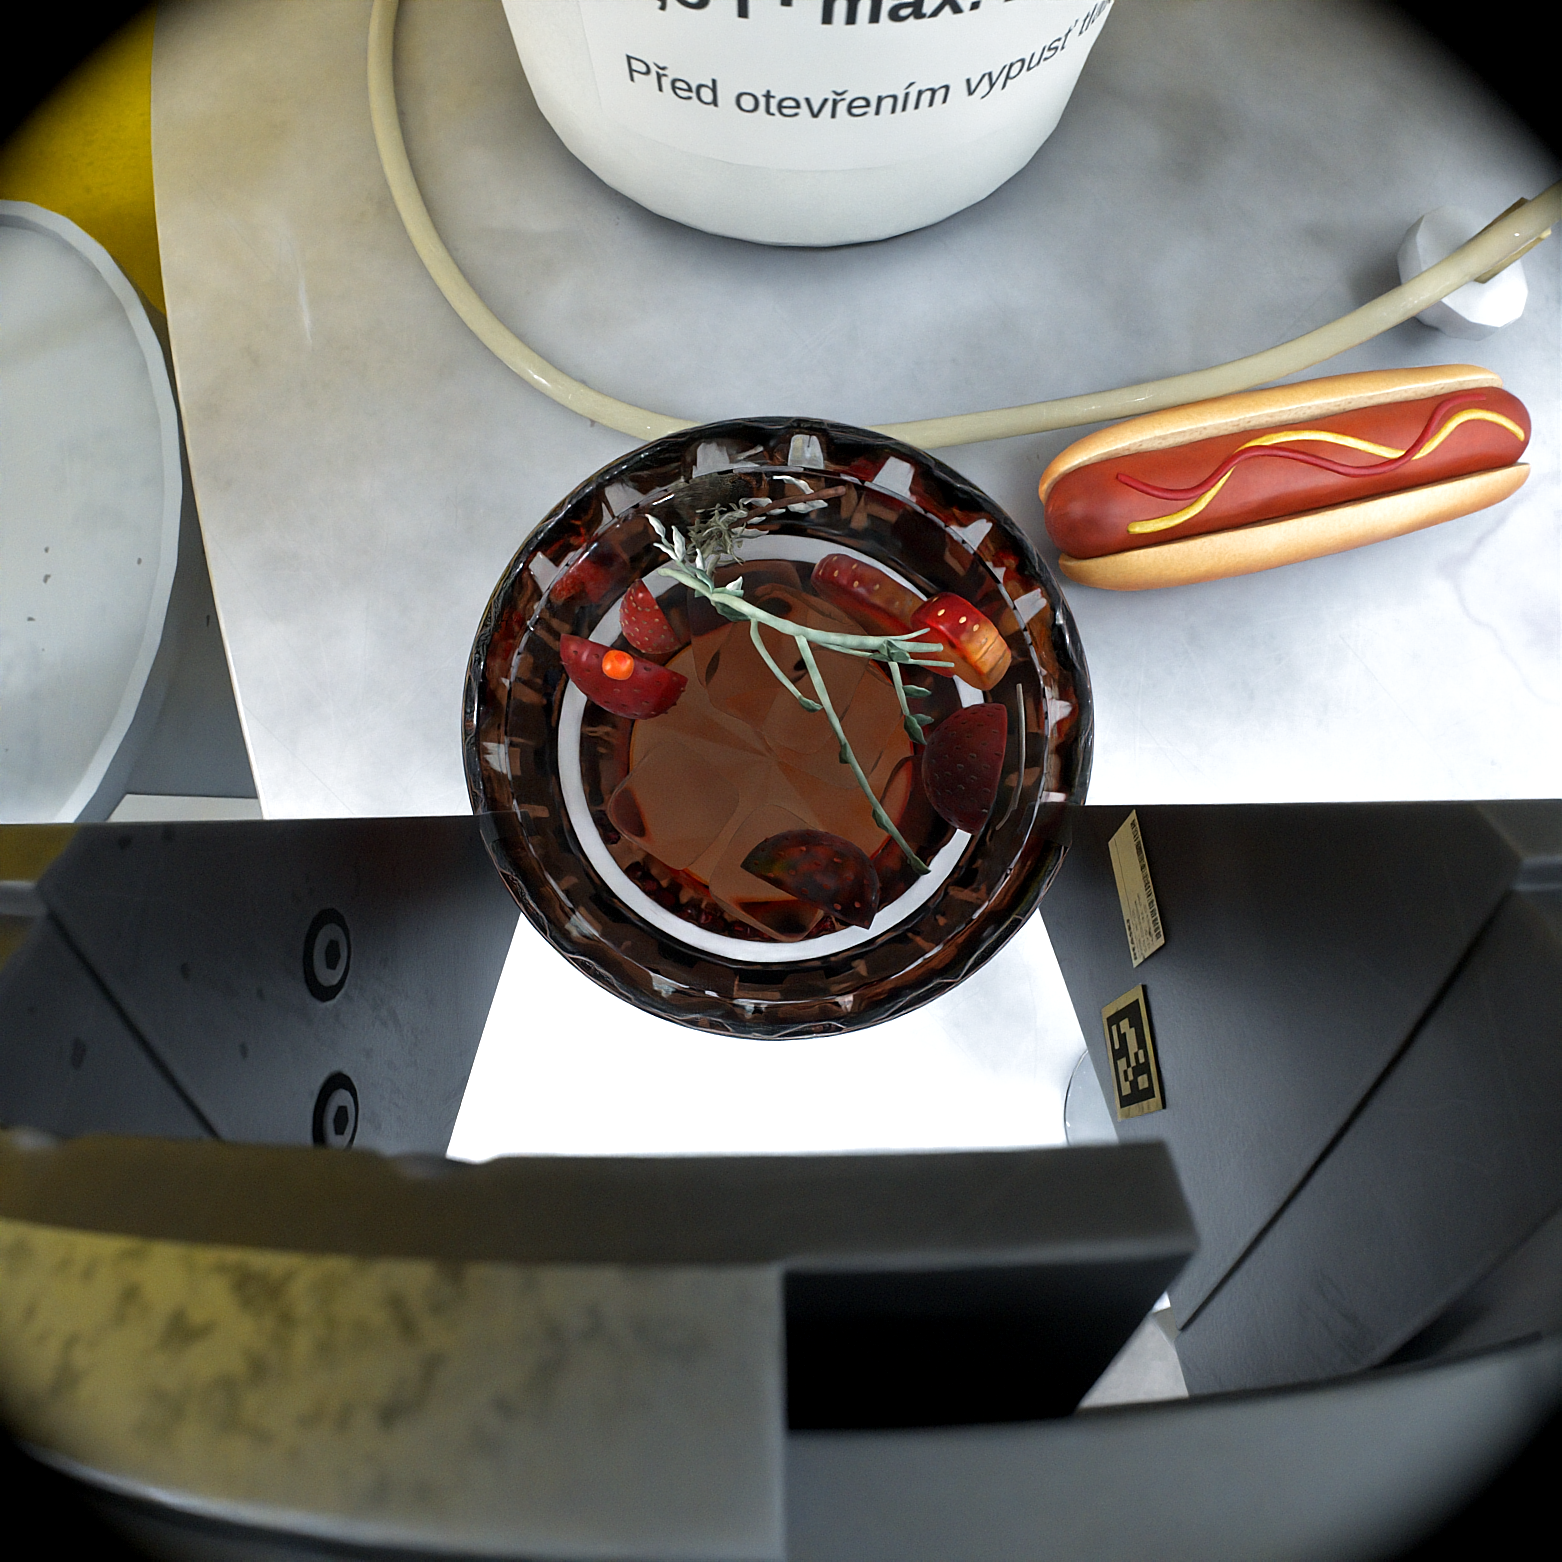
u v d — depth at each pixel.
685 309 0.240
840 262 0.241
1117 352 0.242
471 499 0.237
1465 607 0.241
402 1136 0.088
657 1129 0.233
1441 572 0.241
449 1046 0.103
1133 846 0.095
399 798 0.235
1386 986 0.054
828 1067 0.234
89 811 0.342
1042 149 0.244
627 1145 0.232
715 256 0.241
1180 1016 0.084
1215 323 0.243
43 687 0.350
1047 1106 0.234
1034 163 0.243
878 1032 0.234
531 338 0.239
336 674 0.235
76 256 0.357
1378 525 0.213
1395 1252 0.052
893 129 0.189
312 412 0.238
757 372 0.240
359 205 0.240
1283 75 0.246
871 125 0.187
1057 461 0.217
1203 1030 0.080
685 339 0.240
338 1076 0.075
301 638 0.236
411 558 0.237
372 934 0.083
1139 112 0.245
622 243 0.241
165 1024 0.053
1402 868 0.052
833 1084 0.234
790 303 0.241
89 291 0.356
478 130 0.241
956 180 0.217
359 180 0.240
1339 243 0.244
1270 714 0.239
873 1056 0.234
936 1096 0.234
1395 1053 0.053
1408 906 0.052
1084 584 0.222
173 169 0.240
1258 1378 0.067
